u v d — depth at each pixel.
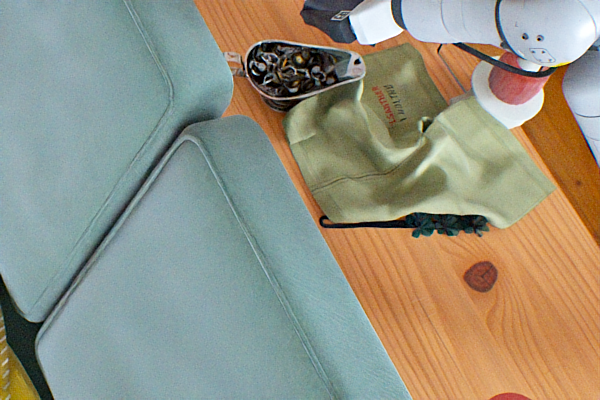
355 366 1.062
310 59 1.428
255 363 1.115
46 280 1.506
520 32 0.985
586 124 1.032
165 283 1.227
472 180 1.430
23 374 1.547
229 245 1.119
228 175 1.130
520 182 1.441
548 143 2.472
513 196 1.429
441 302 1.347
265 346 1.099
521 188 1.437
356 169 1.410
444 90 1.491
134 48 1.207
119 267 1.307
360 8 1.163
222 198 1.132
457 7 1.064
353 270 1.347
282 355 1.084
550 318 1.361
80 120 1.309
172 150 1.193
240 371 1.138
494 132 1.448
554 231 1.419
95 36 1.257
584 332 1.360
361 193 1.384
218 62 1.204
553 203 1.438
